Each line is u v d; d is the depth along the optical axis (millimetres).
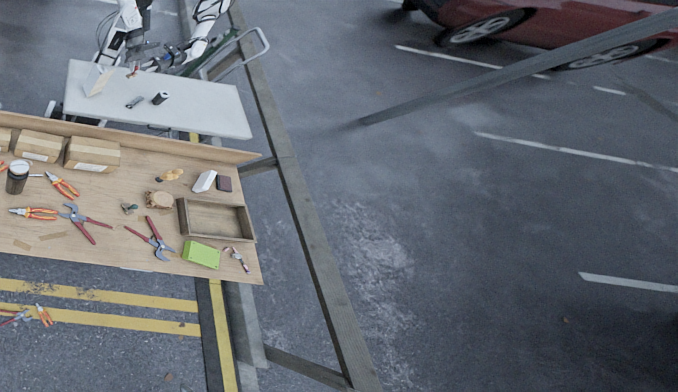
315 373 1200
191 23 2905
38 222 826
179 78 1420
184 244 858
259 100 1872
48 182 899
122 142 984
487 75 1948
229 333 1483
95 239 825
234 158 998
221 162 1048
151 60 1157
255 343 1416
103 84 1215
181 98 1344
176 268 816
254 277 836
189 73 2474
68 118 1984
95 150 870
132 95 1305
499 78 1910
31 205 850
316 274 1288
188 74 2488
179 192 952
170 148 983
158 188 948
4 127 984
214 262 826
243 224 901
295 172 1537
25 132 890
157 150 1014
